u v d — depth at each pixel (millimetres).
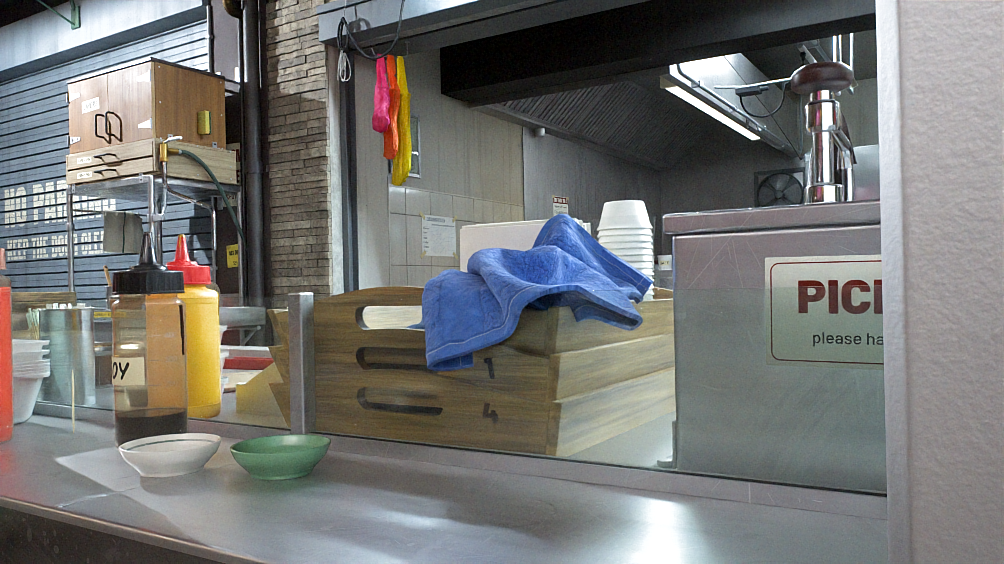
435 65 4110
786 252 499
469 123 4373
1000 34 50
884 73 55
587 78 3896
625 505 487
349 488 544
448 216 4183
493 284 564
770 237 504
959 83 51
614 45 3614
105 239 3508
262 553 412
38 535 518
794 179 6242
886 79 54
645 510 476
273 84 3331
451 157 4218
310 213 3218
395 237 3803
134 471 612
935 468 52
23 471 620
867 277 474
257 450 615
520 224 739
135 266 691
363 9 3010
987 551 51
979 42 51
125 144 3106
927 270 53
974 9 51
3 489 563
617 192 6101
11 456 681
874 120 6009
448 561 394
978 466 51
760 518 454
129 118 3106
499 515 472
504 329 556
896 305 54
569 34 3736
